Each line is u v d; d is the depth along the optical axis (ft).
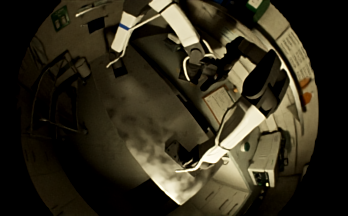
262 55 0.349
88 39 2.932
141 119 1.288
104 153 3.435
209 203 2.126
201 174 1.185
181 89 1.719
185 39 0.720
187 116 1.448
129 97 1.353
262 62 0.317
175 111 1.433
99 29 2.901
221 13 1.077
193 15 1.627
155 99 1.429
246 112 0.462
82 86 4.120
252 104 0.416
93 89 4.239
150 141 1.218
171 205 3.131
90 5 1.067
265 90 0.323
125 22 0.635
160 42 2.147
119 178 3.206
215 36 1.706
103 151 3.453
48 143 1.904
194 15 1.609
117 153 3.591
